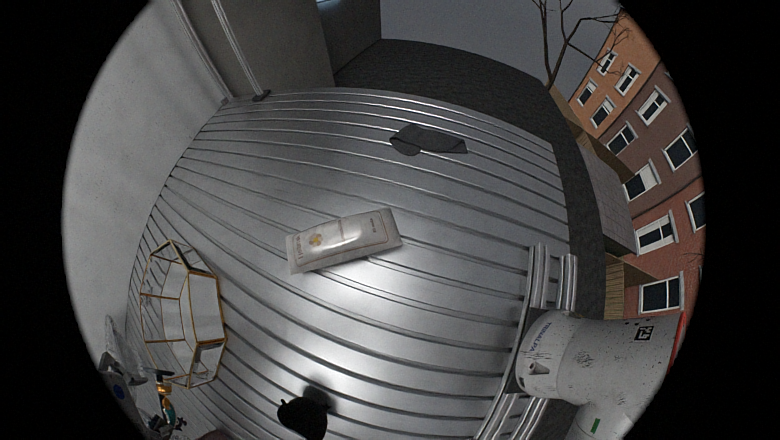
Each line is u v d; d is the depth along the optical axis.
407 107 0.408
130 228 0.252
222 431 0.124
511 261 0.264
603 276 0.977
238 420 0.150
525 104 1.903
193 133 0.453
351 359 0.221
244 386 0.188
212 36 0.298
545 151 0.359
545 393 0.110
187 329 0.213
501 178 0.330
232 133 0.426
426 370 0.211
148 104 0.198
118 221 0.194
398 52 2.497
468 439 0.148
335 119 0.399
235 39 0.261
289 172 0.344
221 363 0.204
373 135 0.371
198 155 0.411
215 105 0.500
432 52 2.529
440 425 0.168
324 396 0.195
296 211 0.310
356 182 0.327
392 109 0.406
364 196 0.316
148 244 0.295
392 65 2.228
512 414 0.156
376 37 2.749
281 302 0.253
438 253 0.276
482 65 2.383
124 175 0.195
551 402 0.628
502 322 0.239
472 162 0.339
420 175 0.329
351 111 0.409
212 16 0.222
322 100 0.440
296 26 0.682
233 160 0.376
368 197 0.315
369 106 0.414
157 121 0.266
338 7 1.378
